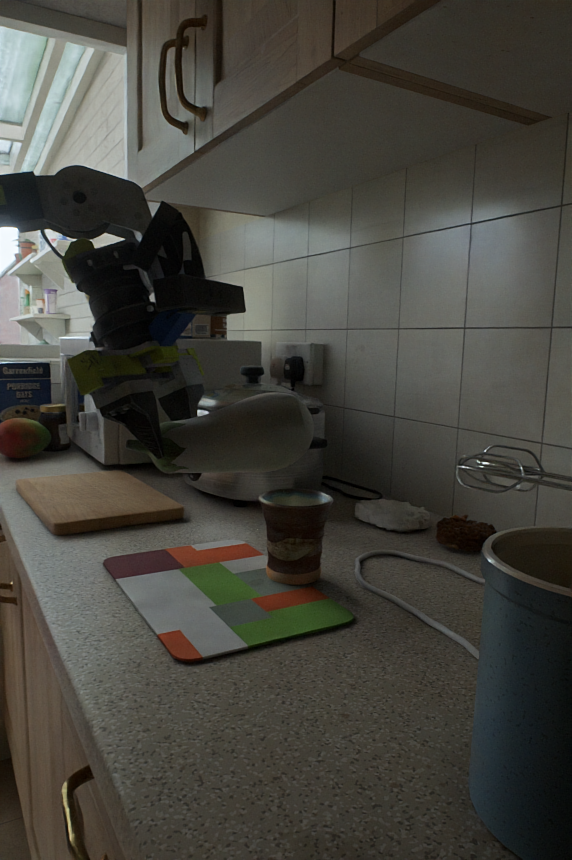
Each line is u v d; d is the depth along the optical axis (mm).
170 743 402
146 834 326
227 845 320
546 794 299
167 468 574
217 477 985
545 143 776
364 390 1133
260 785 365
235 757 390
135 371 561
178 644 527
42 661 880
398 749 401
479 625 585
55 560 728
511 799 314
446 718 436
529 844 308
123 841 351
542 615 293
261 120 804
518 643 306
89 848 654
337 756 393
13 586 1188
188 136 967
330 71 655
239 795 357
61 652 517
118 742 401
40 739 957
